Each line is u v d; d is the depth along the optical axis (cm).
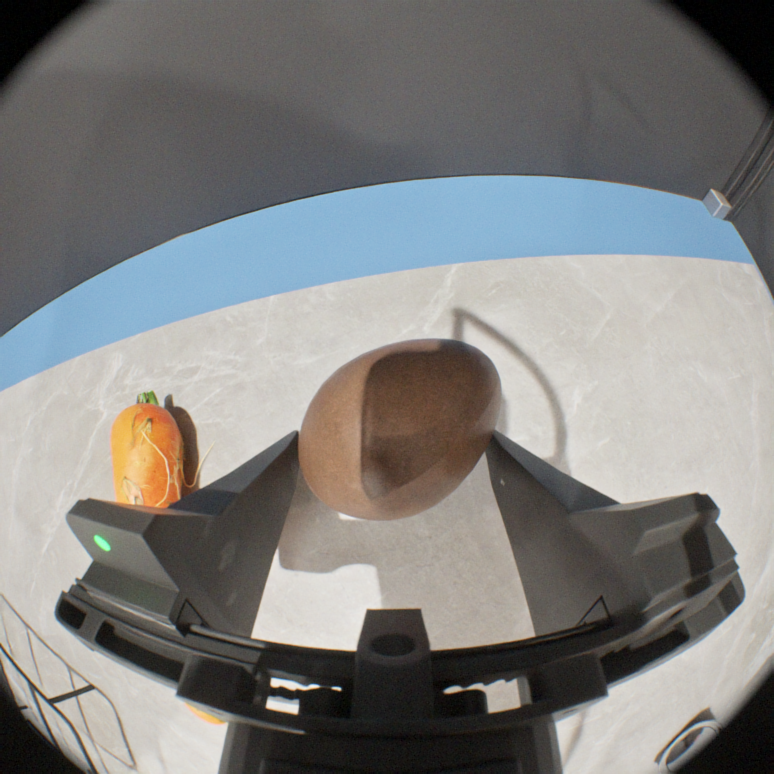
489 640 14.4
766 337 17.7
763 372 16.8
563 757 10.0
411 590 15.8
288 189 24.1
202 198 22.6
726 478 15.0
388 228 23.4
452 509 17.0
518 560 9.3
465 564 16.0
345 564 16.5
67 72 6.8
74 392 21.5
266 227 24.6
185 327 21.9
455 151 22.4
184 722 12.7
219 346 21.1
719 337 18.3
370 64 14.6
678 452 16.3
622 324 19.4
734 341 18.0
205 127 16.5
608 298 20.0
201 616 5.9
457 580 15.8
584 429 17.6
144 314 23.2
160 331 22.1
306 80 15.1
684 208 23.3
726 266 20.4
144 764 9.9
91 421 20.4
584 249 21.8
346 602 15.8
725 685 7.9
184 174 19.7
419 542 16.6
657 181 23.0
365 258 22.6
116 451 14.5
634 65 11.2
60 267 22.8
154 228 23.7
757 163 12.6
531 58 13.5
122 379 21.2
